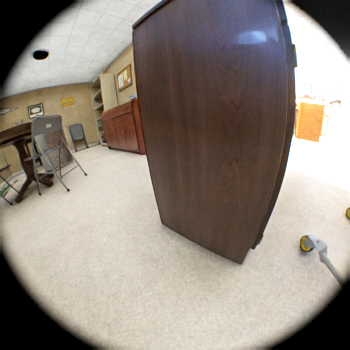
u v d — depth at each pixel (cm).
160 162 42.1
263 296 24.3
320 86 256.1
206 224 39.8
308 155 132.0
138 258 43.0
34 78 133.4
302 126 220.7
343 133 174.6
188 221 45.4
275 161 20.6
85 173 127.9
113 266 38.6
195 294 29.6
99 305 23.4
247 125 21.6
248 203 27.5
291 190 71.9
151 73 29.9
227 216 33.0
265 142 20.6
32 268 25.9
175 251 46.1
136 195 86.6
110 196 86.7
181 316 23.2
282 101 16.0
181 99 28.1
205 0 13.1
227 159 27.0
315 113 188.4
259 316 19.0
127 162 158.5
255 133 21.2
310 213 49.5
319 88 262.1
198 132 29.0
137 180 108.4
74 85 262.4
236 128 23.2
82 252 42.2
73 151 314.2
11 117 139.9
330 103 220.7
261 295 24.8
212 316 22.4
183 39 20.6
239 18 12.6
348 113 143.6
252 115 20.3
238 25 13.6
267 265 33.8
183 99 27.8
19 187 109.4
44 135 135.7
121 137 200.2
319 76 224.2
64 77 201.8
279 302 20.6
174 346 14.8
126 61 191.4
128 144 192.7
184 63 23.5
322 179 75.7
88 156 226.1
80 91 284.0
